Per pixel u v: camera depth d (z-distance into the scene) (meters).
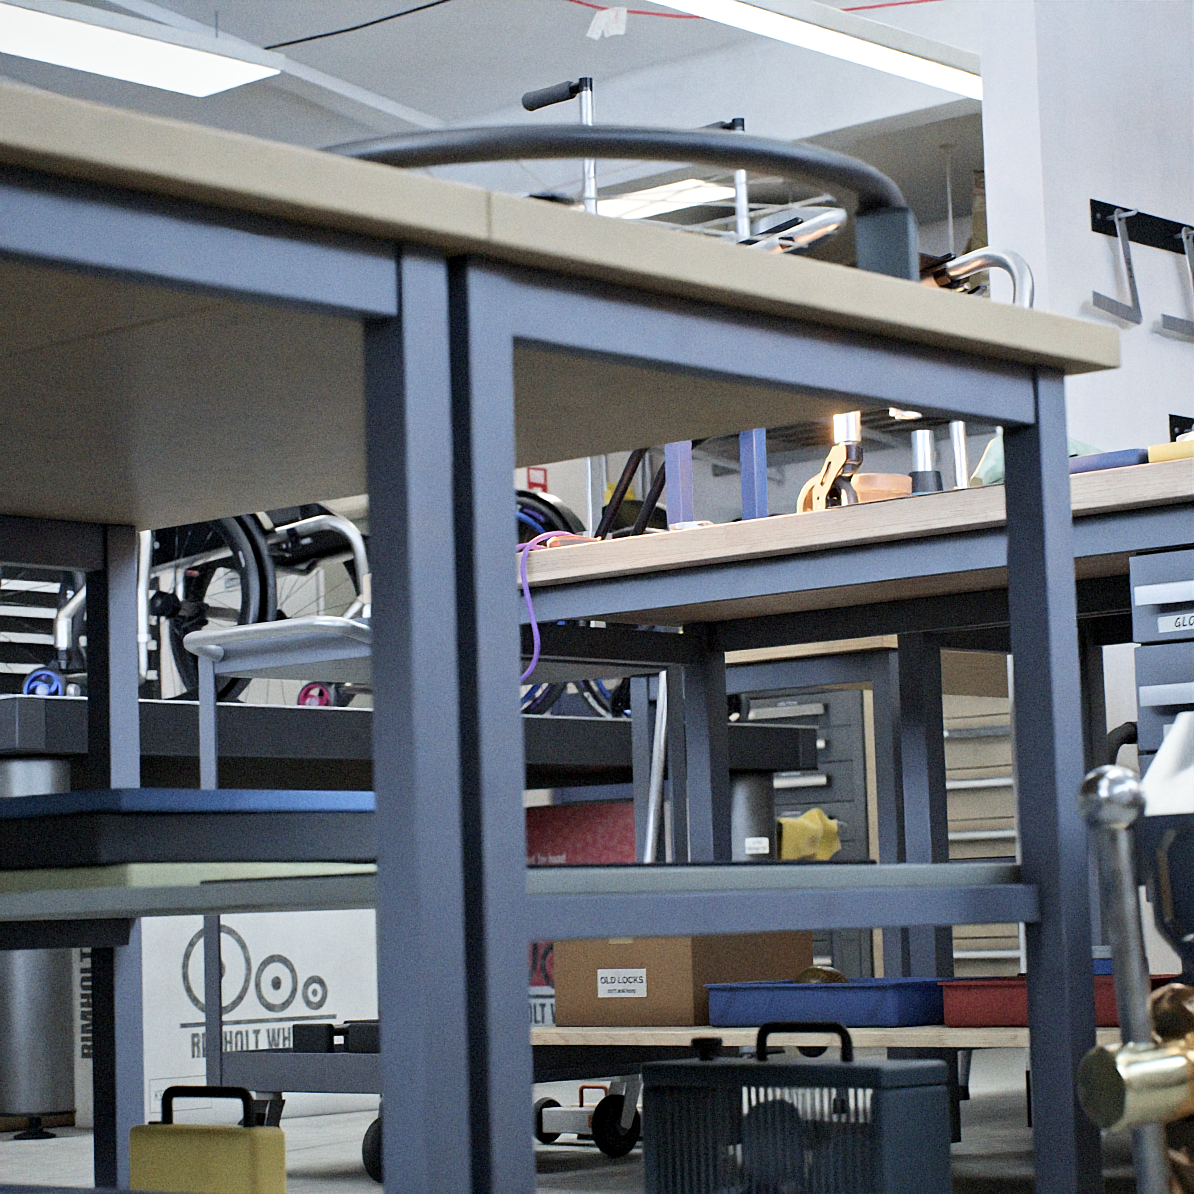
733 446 10.617
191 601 7.695
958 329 2.384
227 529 7.027
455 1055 1.952
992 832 9.183
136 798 2.649
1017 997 4.001
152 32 8.049
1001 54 5.535
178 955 6.101
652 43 8.530
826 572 4.026
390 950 1.956
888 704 5.227
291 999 6.313
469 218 1.989
